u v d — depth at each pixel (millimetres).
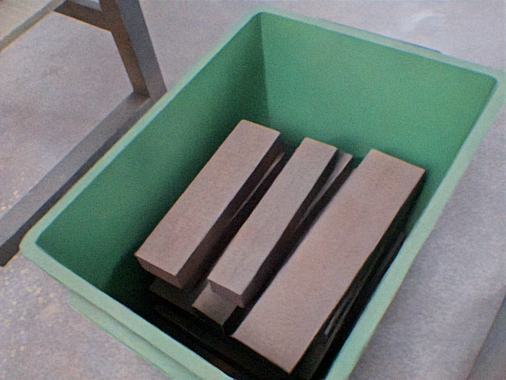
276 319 442
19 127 952
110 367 663
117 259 525
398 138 565
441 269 674
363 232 478
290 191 517
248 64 574
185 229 509
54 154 898
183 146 536
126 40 784
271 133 565
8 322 722
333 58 534
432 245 695
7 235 759
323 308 442
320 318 437
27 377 672
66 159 830
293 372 428
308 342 427
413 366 610
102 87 983
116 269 532
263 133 567
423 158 565
